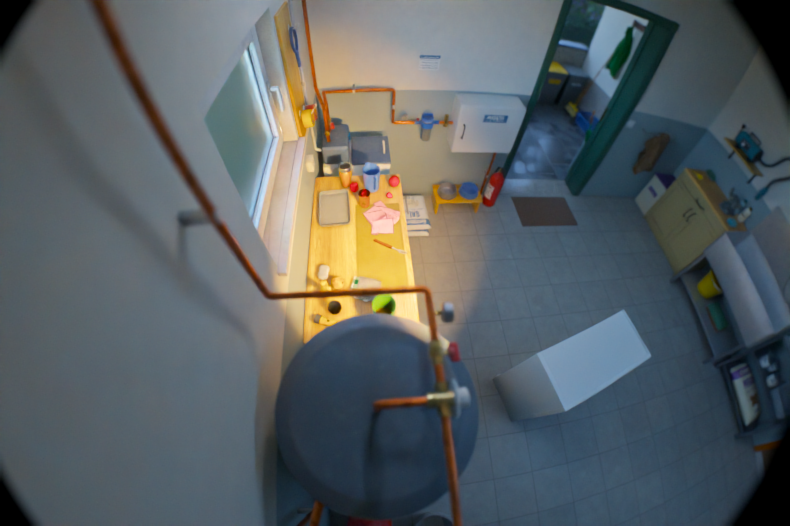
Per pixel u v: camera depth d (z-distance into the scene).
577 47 3.859
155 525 0.330
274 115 1.340
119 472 0.297
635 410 2.035
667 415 1.981
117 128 0.347
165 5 0.401
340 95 2.187
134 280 0.394
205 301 0.608
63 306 0.261
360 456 0.706
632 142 2.598
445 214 3.083
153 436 0.387
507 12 1.671
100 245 0.327
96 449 0.270
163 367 0.444
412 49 1.910
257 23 1.034
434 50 1.919
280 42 1.149
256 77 1.152
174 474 0.415
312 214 1.922
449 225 3.008
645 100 2.166
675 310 2.505
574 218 3.093
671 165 2.841
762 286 1.844
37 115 0.209
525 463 1.894
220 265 0.688
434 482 0.677
